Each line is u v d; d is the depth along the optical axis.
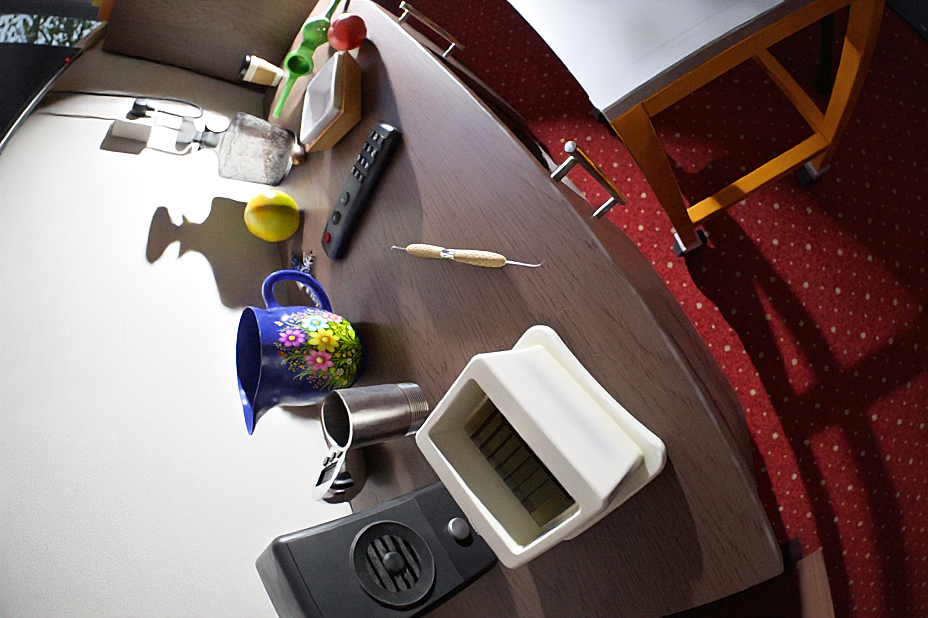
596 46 0.204
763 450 0.501
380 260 0.362
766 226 0.529
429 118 0.330
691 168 0.629
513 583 0.236
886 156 0.327
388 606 0.168
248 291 0.485
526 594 0.227
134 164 0.425
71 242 0.287
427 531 0.229
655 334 0.192
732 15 0.139
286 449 0.388
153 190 0.437
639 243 0.705
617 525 0.192
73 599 0.098
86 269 0.295
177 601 0.187
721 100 0.573
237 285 0.476
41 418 0.175
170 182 0.472
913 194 0.288
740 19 0.136
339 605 0.153
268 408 0.288
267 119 0.726
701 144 0.612
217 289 0.446
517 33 0.931
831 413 0.417
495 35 0.988
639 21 0.182
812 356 0.458
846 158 0.398
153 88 0.538
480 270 0.278
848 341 0.408
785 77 0.343
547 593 0.216
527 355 0.208
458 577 0.210
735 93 0.550
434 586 0.195
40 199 0.255
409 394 0.297
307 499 0.365
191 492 0.274
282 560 0.158
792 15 0.121
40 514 0.123
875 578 0.226
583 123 0.794
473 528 0.254
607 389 0.208
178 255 0.423
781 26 0.132
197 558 0.233
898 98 0.269
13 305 0.186
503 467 0.213
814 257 0.463
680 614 0.450
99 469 0.208
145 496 0.233
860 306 0.393
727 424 0.262
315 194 0.480
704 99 0.599
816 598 0.226
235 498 0.306
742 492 0.146
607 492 0.137
